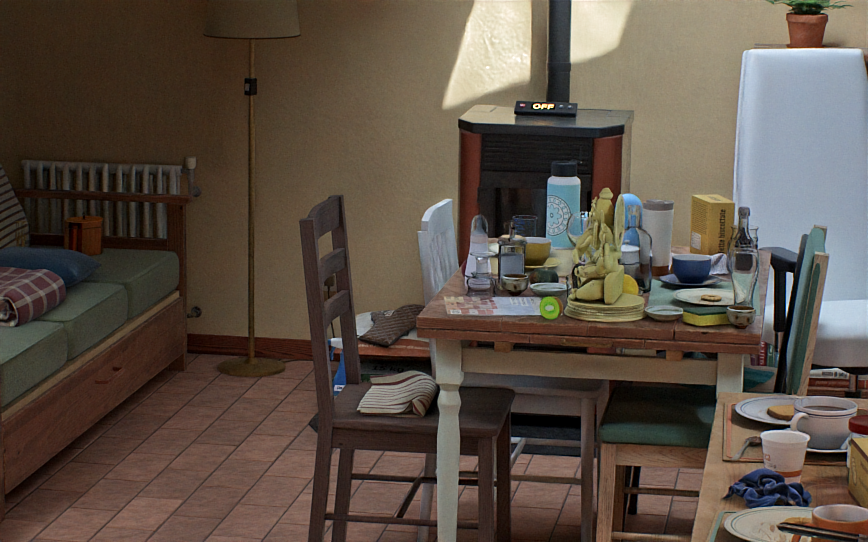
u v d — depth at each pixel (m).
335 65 7.845
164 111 7.978
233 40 7.889
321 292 5.404
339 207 5.723
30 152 8.090
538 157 6.992
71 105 8.032
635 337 5.160
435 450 5.430
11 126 8.084
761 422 3.631
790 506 3.105
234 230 8.016
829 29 7.542
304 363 8.000
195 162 7.917
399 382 5.728
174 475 6.550
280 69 7.880
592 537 6.033
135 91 7.982
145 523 6.078
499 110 7.331
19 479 6.175
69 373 6.625
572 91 7.726
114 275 7.274
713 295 5.428
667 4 7.617
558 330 5.187
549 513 6.246
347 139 7.887
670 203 5.742
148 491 6.381
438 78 7.794
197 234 8.042
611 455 5.342
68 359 6.635
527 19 7.705
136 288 7.242
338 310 5.676
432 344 5.842
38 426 6.320
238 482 6.494
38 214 8.015
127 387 7.169
